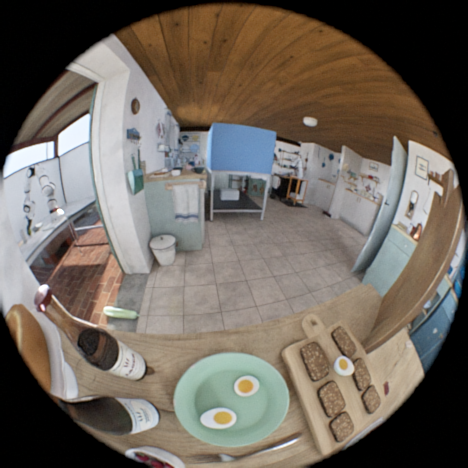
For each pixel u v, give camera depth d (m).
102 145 0.612
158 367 0.176
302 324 0.268
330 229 2.595
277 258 1.675
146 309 0.970
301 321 0.279
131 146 0.806
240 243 1.907
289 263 1.606
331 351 0.189
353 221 2.754
